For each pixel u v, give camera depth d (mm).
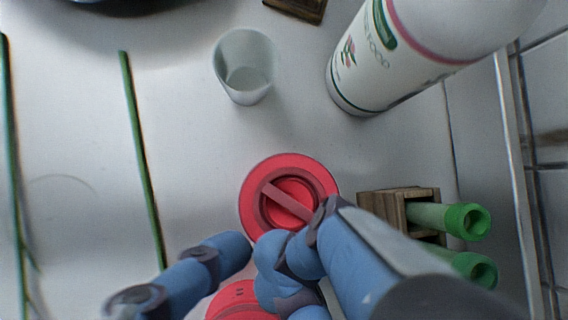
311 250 86
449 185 276
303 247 90
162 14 253
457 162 274
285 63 264
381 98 213
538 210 243
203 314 242
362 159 267
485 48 135
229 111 255
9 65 236
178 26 254
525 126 247
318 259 85
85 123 240
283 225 200
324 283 256
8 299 225
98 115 242
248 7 263
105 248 236
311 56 267
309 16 264
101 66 244
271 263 110
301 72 265
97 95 242
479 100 241
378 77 188
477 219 172
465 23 125
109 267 236
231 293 224
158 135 246
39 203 232
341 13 273
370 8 166
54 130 237
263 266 112
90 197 237
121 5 249
